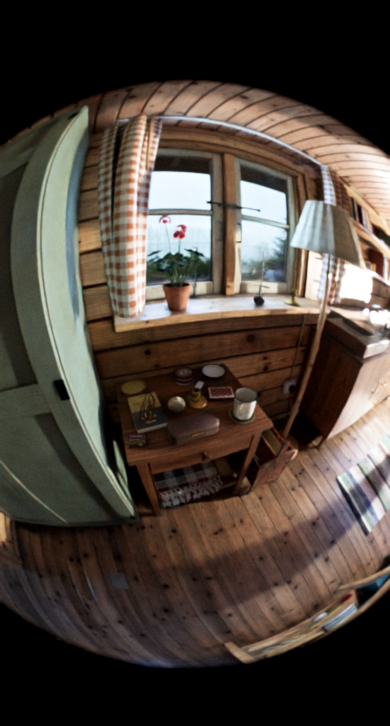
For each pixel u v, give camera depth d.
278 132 0.262
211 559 0.764
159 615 0.419
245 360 1.156
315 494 1.012
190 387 0.923
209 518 0.978
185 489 0.946
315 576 0.511
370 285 1.167
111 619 0.311
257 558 0.737
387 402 1.597
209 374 0.990
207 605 0.497
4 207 0.148
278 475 1.090
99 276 0.718
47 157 0.108
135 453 0.652
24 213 0.186
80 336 0.626
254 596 0.513
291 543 0.774
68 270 0.483
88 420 0.546
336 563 0.529
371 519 0.683
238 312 0.789
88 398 0.610
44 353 0.352
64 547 0.710
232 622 0.347
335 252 0.538
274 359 1.222
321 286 0.825
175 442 0.670
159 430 0.734
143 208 0.461
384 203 0.409
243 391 0.780
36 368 0.360
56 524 0.753
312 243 0.590
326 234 0.534
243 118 0.205
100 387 0.914
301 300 0.984
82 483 0.604
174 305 0.749
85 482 0.605
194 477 1.009
